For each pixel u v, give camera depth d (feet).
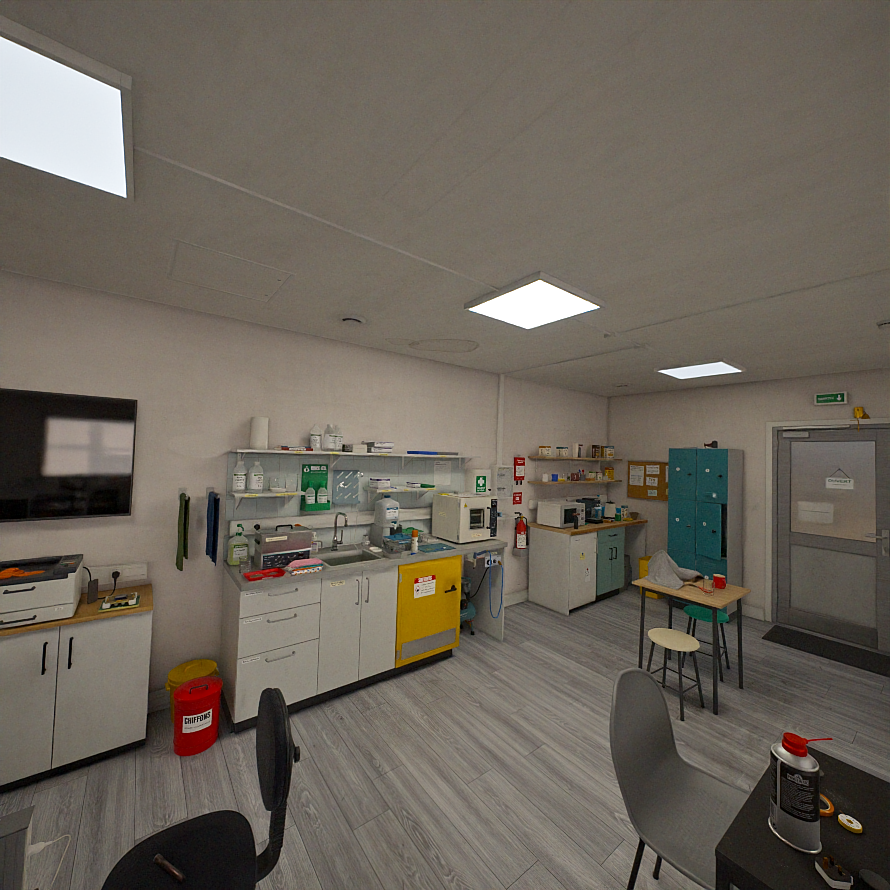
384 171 4.327
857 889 2.912
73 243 6.091
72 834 5.606
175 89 3.410
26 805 6.032
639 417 17.981
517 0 2.668
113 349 7.999
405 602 9.737
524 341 10.531
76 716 6.618
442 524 11.905
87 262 6.715
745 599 14.577
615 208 4.843
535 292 7.115
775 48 2.925
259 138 3.921
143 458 8.280
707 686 9.797
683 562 14.729
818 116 3.483
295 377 10.185
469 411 13.785
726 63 3.046
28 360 7.268
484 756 7.295
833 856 3.153
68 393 7.591
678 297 7.410
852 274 6.321
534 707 8.768
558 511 14.513
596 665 10.634
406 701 8.842
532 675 10.052
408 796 6.394
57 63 3.093
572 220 5.114
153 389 8.391
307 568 8.392
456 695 9.119
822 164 4.036
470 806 6.247
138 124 3.794
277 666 7.944
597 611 14.410
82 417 7.495
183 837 4.049
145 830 5.697
